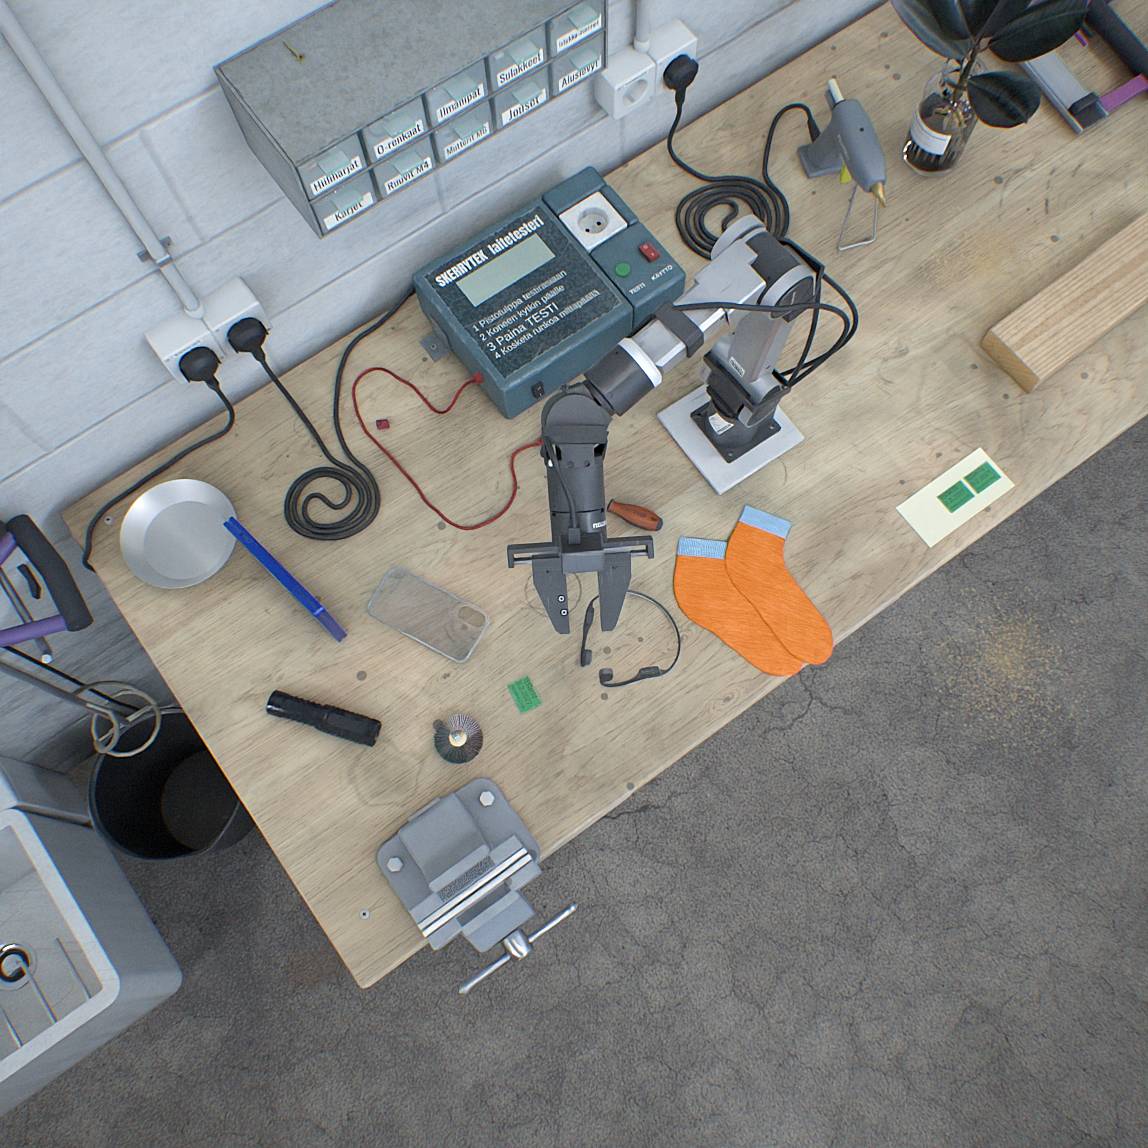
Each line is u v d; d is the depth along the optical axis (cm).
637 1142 213.0
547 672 148.2
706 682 147.7
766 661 148.2
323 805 143.2
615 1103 215.0
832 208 169.1
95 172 115.3
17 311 124.0
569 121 157.9
